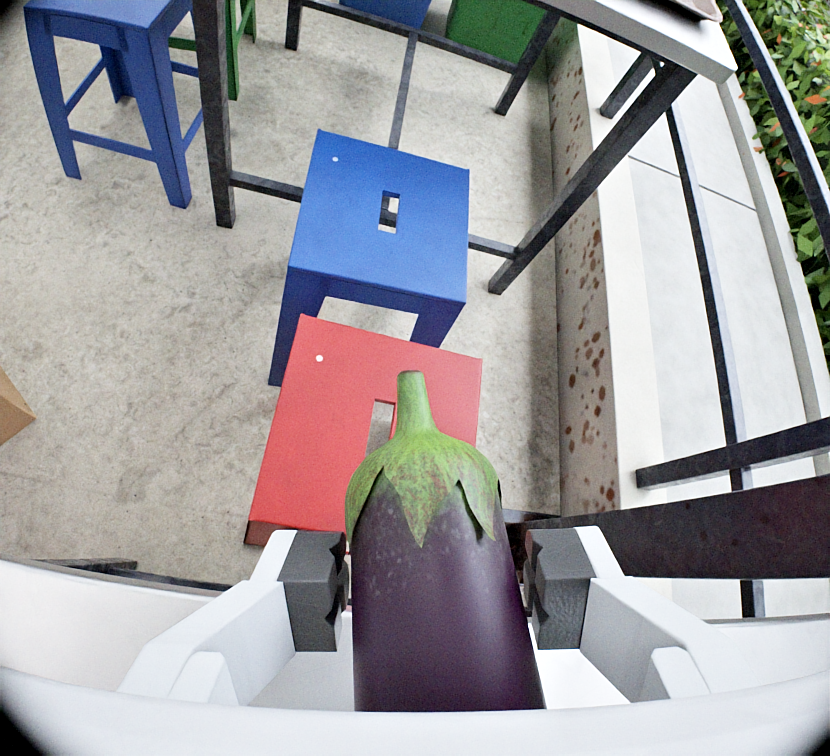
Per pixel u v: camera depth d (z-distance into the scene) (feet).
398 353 2.058
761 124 6.875
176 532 2.818
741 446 2.348
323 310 3.642
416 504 0.273
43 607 0.635
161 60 2.569
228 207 3.413
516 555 3.281
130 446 2.907
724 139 6.512
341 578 0.319
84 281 3.171
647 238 5.104
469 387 2.102
